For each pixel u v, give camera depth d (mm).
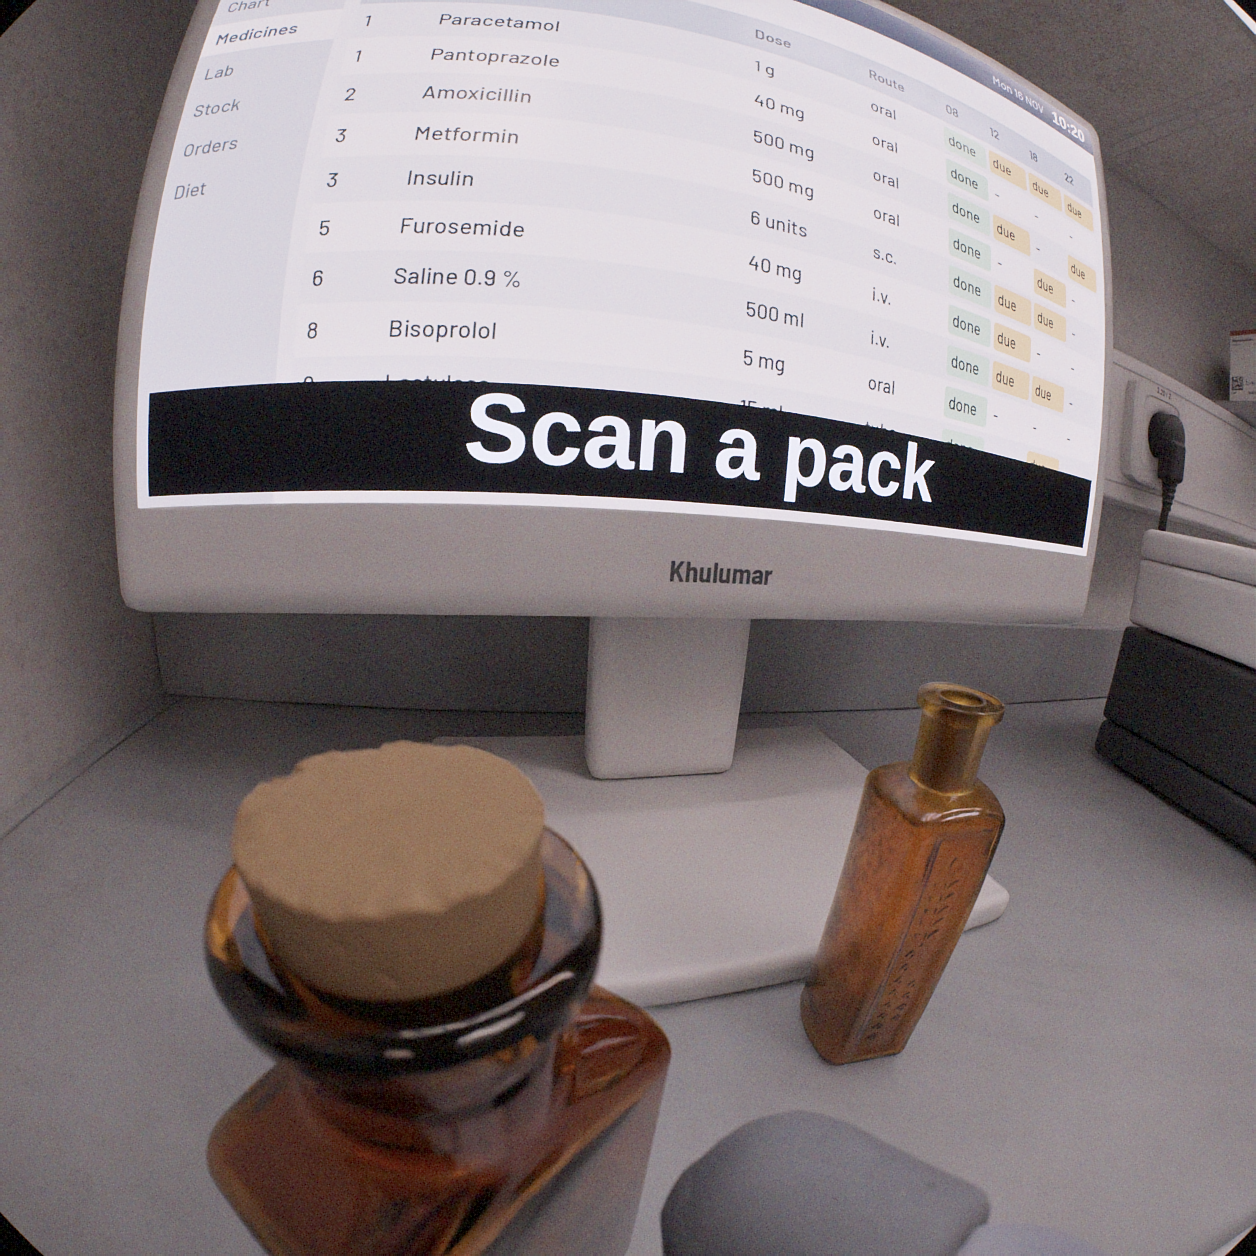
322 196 135
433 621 334
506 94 137
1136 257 356
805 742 309
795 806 244
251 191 128
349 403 155
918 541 211
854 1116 111
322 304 145
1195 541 241
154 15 146
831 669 382
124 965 122
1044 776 297
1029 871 210
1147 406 326
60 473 208
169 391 139
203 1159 76
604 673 242
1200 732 232
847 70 154
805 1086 122
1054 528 225
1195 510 373
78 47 111
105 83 143
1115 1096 97
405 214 143
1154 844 216
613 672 242
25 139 113
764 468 189
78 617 233
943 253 181
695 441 181
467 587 179
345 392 154
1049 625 407
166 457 144
